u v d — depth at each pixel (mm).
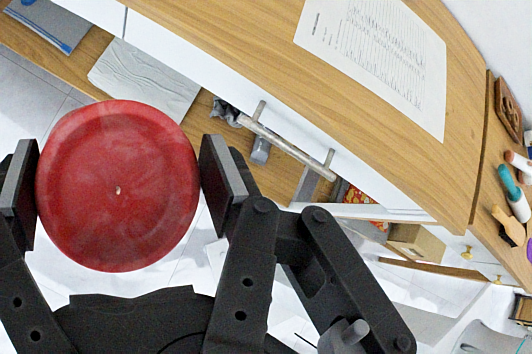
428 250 1043
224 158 114
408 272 1537
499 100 551
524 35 446
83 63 746
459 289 1796
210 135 123
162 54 408
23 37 662
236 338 59
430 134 432
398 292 1499
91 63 756
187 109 850
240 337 60
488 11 462
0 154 799
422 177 416
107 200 115
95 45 760
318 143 470
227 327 61
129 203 120
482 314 458
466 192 476
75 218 107
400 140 398
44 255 850
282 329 1199
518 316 2309
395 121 396
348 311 81
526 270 666
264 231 91
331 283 86
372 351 72
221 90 443
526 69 517
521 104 618
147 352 57
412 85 420
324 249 91
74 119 95
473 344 391
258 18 317
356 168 491
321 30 352
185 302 69
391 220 730
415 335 508
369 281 85
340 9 370
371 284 85
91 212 111
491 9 453
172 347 59
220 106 883
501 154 567
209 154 118
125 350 55
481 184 507
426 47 450
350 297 80
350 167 498
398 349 68
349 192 1034
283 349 66
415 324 544
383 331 73
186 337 62
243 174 116
